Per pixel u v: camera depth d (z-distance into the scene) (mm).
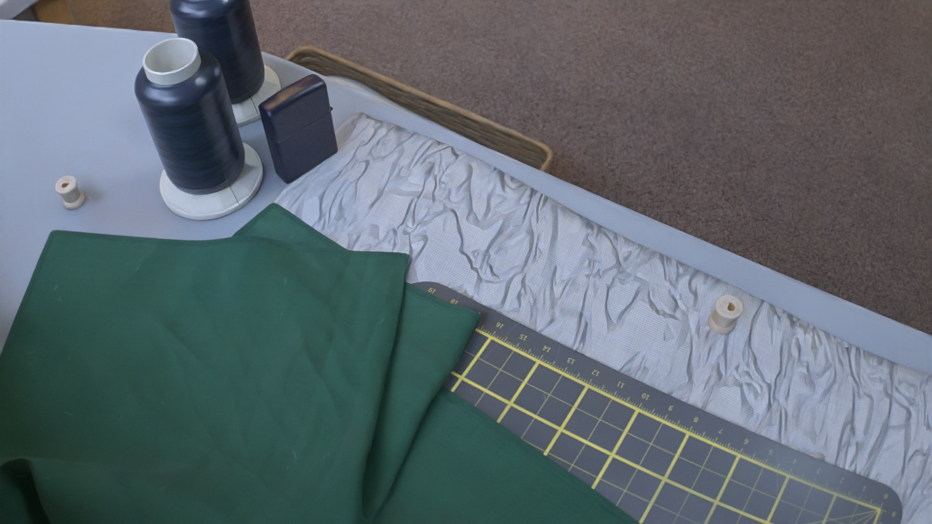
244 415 330
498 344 363
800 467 307
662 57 1882
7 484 285
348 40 1946
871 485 295
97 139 471
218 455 312
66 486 274
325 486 288
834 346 355
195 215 421
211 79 387
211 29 435
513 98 1784
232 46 449
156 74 373
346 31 1972
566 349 360
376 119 479
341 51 1915
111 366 352
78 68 523
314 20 2009
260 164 449
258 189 441
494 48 1914
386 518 293
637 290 386
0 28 562
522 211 426
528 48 1912
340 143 465
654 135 1691
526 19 1997
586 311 379
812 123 1708
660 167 1623
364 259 399
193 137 392
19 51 539
